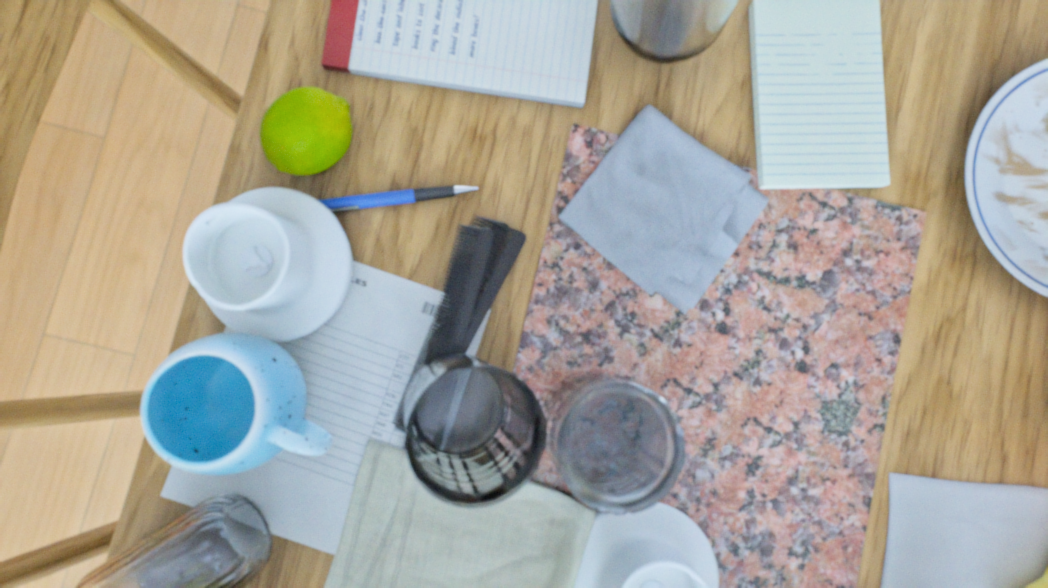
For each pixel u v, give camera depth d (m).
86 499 1.114
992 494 0.418
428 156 0.423
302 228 0.383
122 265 1.148
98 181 1.158
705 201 0.422
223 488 0.400
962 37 0.444
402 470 0.401
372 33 0.419
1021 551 0.417
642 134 0.419
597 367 0.415
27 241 1.145
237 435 0.394
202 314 0.409
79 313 1.138
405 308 0.414
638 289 0.420
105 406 0.566
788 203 0.428
